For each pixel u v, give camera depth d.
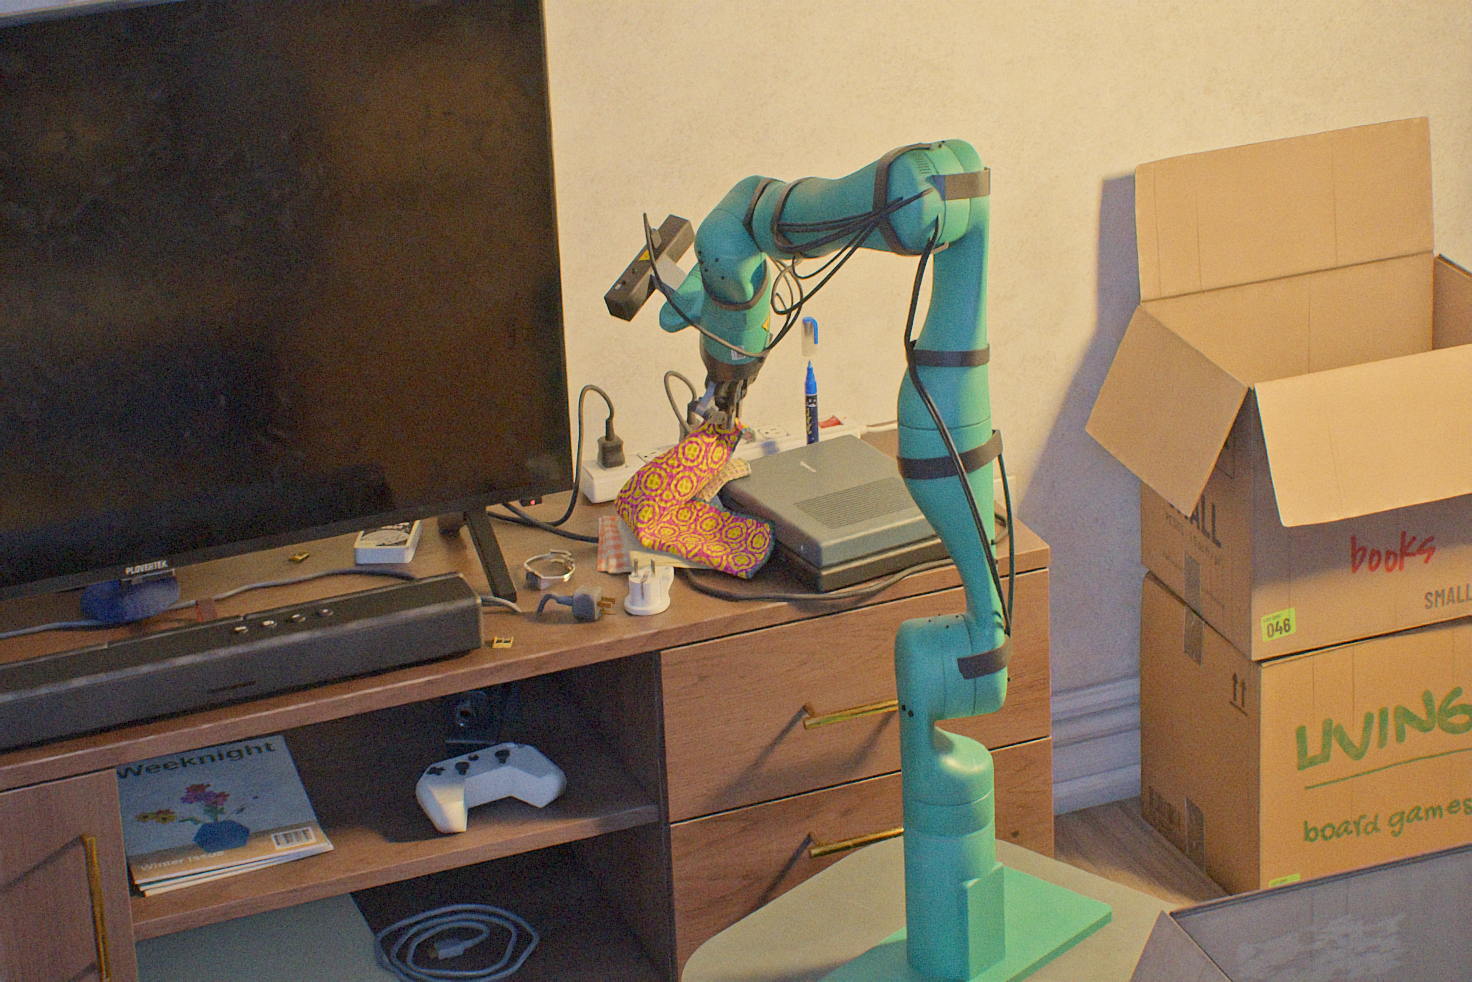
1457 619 4.316
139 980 4.017
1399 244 4.487
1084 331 4.461
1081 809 4.629
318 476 3.867
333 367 3.838
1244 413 4.147
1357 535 4.222
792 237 3.573
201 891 3.767
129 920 3.674
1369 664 4.285
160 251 3.732
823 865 3.957
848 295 4.328
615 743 4.015
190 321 3.766
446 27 3.775
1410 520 4.241
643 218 3.831
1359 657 4.277
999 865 3.598
